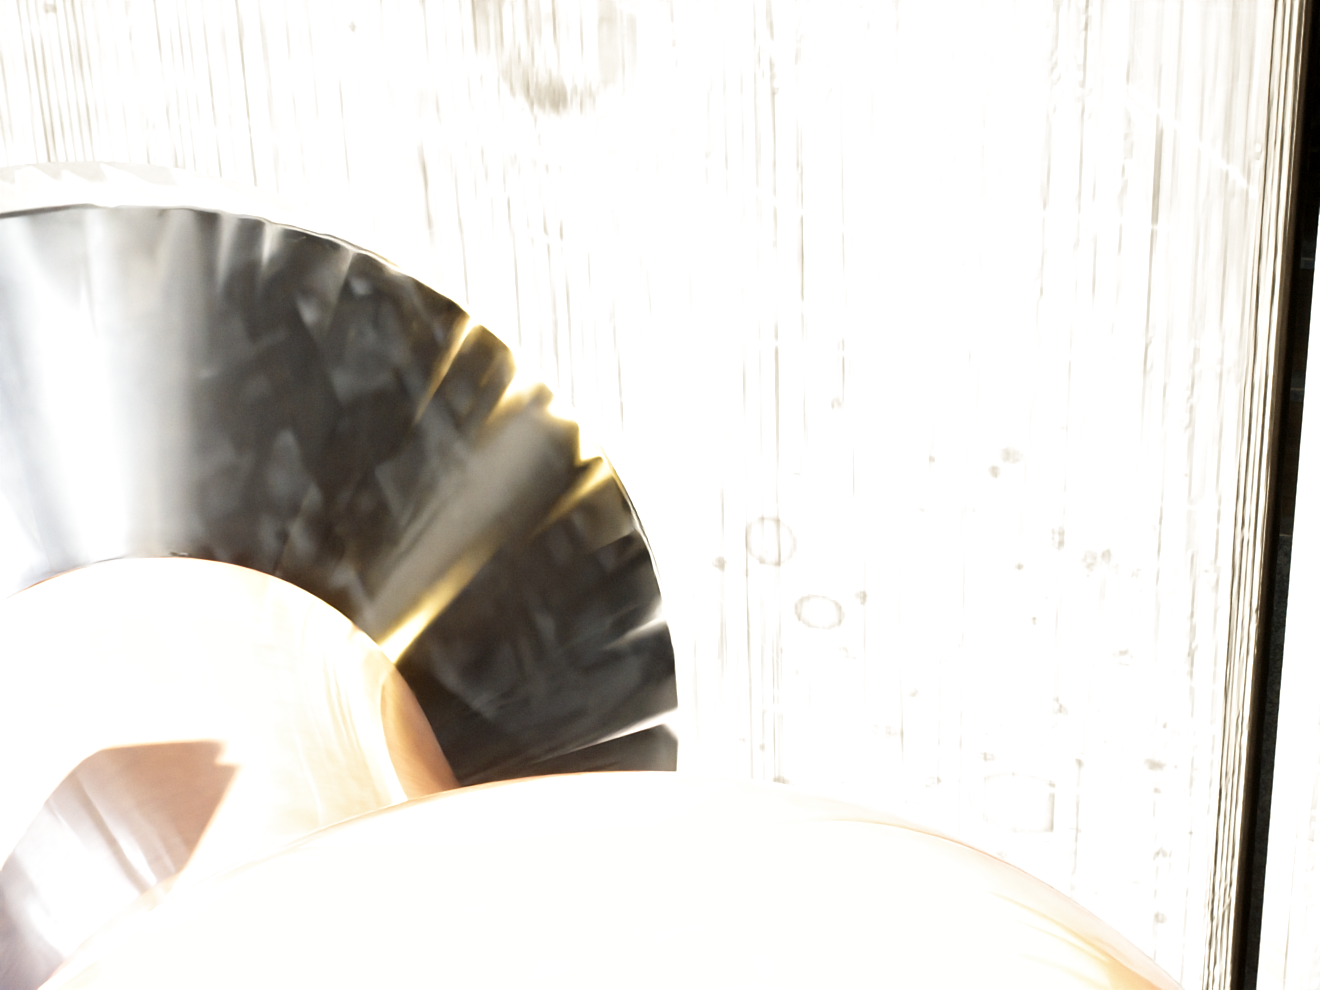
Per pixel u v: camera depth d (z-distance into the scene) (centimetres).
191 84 36.7
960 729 38.7
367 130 36.5
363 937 7.8
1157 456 36.2
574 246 36.6
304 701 12.5
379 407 14.4
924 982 8.0
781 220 35.8
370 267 14.5
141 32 36.5
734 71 35.0
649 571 15.3
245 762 11.7
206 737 12.0
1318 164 91.1
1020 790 39.0
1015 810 39.1
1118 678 37.8
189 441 14.0
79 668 12.9
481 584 14.6
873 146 35.1
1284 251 34.9
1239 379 35.5
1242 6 33.3
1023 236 35.2
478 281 37.1
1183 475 36.2
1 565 13.7
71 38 36.7
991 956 8.1
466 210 36.7
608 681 15.2
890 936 8.0
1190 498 36.4
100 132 37.3
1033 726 38.4
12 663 13.1
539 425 14.9
